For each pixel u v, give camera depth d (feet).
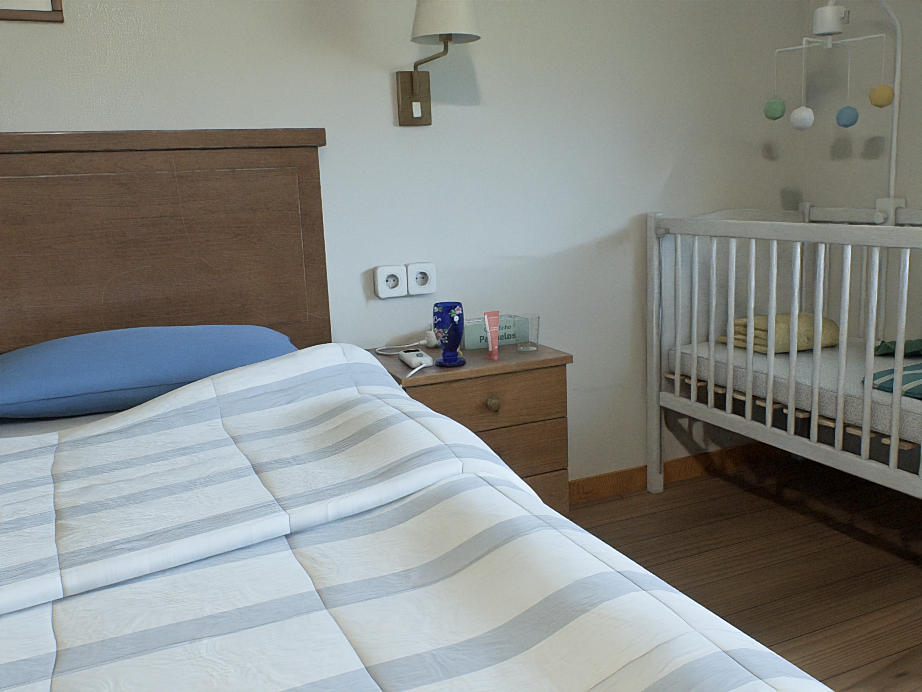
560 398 7.026
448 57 7.523
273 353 5.679
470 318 7.680
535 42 7.851
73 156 6.265
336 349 5.106
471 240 7.888
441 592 2.729
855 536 7.745
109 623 2.621
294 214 6.980
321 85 7.099
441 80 7.529
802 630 6.216
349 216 7.370
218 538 3.029
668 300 8.683
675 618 2.334
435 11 6.409
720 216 8.796
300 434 4.227
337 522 3.340
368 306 7.567
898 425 6.167
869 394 6.357
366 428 4.070
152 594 2.799
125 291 6.531
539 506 3.233
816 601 6.621
